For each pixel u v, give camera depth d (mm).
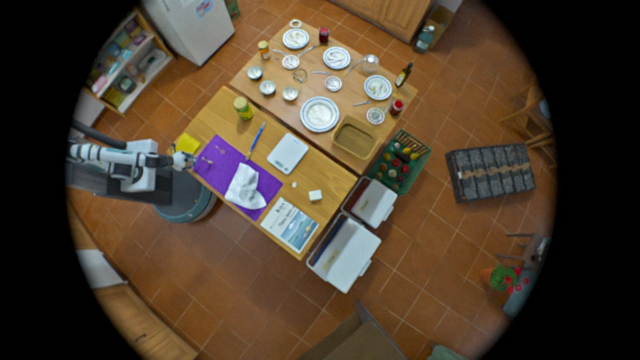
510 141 2157
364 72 1461
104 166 1000
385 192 1750
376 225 1697
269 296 1853
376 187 1758
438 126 2181
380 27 2439
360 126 1380
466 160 1957
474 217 1993
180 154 1099
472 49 2403
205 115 1372
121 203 2007
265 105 1408
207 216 1990
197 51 2098
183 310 1815
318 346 1625
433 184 2058
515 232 1958
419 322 1803
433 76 2305
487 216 1994
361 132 1364
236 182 1266
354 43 2383
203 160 1307
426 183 2059
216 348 1751
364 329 1404
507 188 1912
